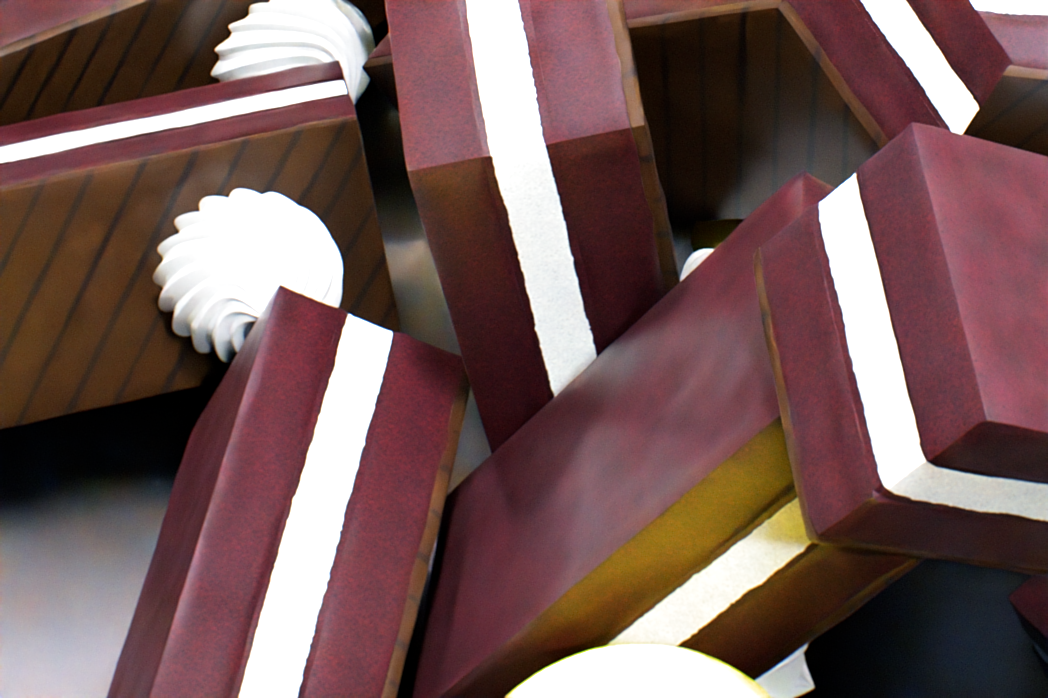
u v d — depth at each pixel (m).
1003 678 0.525
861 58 0.511
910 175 0.410
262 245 0.539
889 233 0.410
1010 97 0.580
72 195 0.549
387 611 0.483
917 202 0.407
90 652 0.539
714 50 0.517
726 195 0.548
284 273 0.538
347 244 0.563
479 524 0.512
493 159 0.471
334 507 0.494
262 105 0.571
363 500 0.497
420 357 0.526
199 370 0.565
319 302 0.526
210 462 0.507
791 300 0.425
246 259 0.538
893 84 0.517
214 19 0.615
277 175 0.556
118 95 0.614
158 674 0.455
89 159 0.554
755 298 0.456
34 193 0.547
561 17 0.492
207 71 0.624
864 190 0.417
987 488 0.402
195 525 0.486
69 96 0.607
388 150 0.638
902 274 0.406
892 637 0.534
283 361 0.511
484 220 0.480
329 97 0.571
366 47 0.621
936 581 0.543
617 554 0.456
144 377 0.563
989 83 0.536
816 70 0.505
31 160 0.560
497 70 0.485
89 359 0.559
